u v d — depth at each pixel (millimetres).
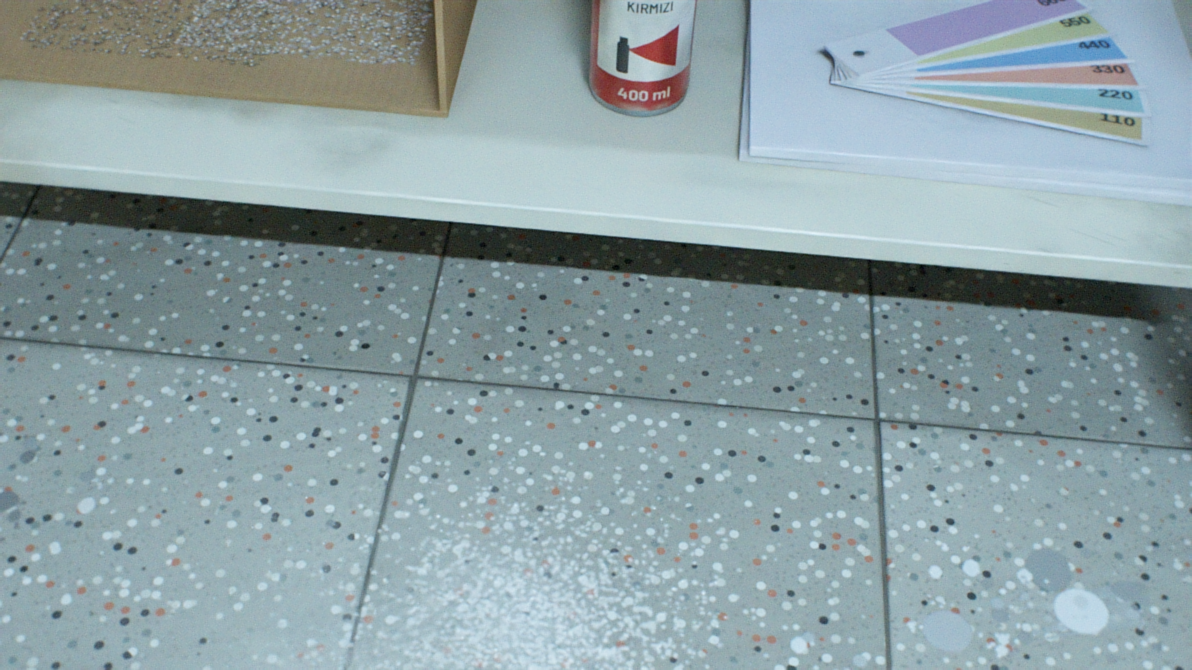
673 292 1156
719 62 1026
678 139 967
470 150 951
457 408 1067
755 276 1172
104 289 1134
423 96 979
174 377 1077
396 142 954
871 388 1096
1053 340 1137
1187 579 991
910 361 1116
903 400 1089
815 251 921
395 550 982
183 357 1090
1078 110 973
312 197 926
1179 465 1058
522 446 1046
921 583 981
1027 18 1034
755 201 929
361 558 976
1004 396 1096
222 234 1181
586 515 1007
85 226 1181
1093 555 1001
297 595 955
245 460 1028
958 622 959
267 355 1095
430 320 1127
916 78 981
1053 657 946
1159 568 996
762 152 942
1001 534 1010
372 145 951
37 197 1201
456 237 1189
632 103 972
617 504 1014
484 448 1043
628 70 954
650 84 961
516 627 945
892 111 970
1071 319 1153
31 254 1157
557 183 933
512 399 1075
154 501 1001
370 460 1032
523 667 926
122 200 1203
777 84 985
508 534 994
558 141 961
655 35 935
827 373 1105
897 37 1005
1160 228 926
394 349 1104
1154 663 946
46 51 996
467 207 921
